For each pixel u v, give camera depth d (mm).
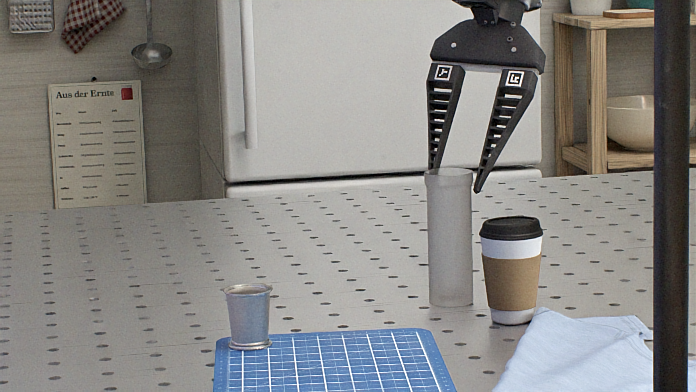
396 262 2013
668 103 821
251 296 1616
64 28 3495
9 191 3579
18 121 3556
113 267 2035
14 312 1823
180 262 2051
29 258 2102
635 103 3746
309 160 3010
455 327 1701
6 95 3543
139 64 3494
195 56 3560
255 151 2990
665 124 824
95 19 3453
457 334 1674
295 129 2996
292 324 1734
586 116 3769
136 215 2371
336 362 1578
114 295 1888
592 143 3488
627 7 3741
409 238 2152
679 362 845
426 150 3044
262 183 3029
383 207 2373
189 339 1687
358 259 2036
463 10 3010
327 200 2442
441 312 1764
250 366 1574
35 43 3534
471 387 1492
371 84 3005
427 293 1851
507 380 1451
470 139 3054
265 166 2998
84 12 3473
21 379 1563
